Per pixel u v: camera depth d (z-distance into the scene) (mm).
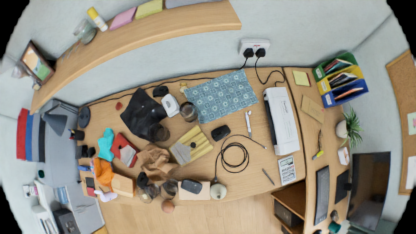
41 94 231
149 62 567
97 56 227
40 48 146
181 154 614
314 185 583
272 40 512
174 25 228
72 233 535
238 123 670
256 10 344
